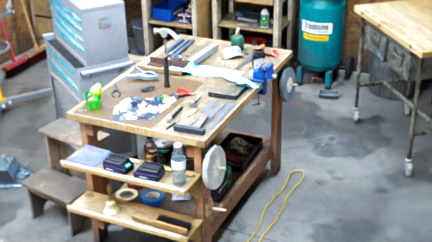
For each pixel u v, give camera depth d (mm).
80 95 4034
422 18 4404
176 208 3628
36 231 3831
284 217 3924
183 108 3371
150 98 3465
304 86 5530
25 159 4542
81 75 3918
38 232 3823
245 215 3945
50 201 4096
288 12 5685
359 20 5577
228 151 4155
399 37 4118
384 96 5304
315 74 5743
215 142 4263
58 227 3862
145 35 5783
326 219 3902
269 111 5134
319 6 5184
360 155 4539
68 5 4022
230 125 4940
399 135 4779
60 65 4308
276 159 4271
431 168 4382
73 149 4654
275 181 4266
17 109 5213
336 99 5307
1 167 4219
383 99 5297
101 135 3768
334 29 5271
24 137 4814
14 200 4110
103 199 3495
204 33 5674
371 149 4608
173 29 6234
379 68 5229
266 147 4200
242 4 5947
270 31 5469
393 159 4488
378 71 5248
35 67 5947
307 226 3844
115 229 3840
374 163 4446
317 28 5257
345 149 4612
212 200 3348
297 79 5525
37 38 6289
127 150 4361
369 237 3748
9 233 3818
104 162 3222
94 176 3541
